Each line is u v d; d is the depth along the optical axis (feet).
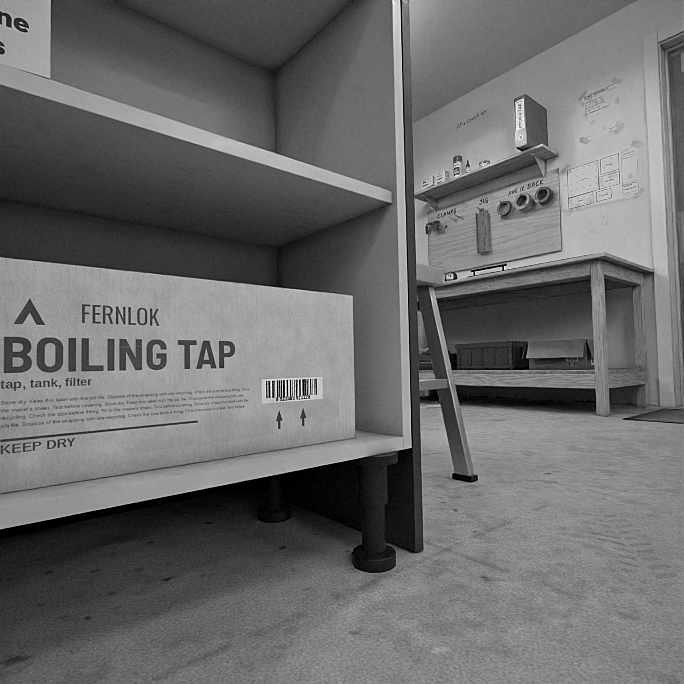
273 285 2.927
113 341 1.446
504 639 1.463
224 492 3.236
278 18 2.514
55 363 1.343
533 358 8.411
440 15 8.957
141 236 2.416
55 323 1.353
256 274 2.851
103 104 1.372
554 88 9.876
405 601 1.708
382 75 2.228
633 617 1.573
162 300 1.557
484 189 11.169
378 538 1.999
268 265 2.909
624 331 8.793
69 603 1.742
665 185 8.305
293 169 1.810
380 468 2.001
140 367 1.495
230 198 2.064
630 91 8.754
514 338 10.529
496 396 10.866
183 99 2.596
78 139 1.508
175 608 1.691
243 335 1.747
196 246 2.608
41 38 1.422
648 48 8.486
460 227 11.631
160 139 1.518
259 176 1.830
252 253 2.839
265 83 2.952
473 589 1.788
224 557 2.134
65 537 2.428
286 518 2.626
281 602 1.719
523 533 2.358
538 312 10.100
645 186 8.547
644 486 3.180
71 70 2.237
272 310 1.835
